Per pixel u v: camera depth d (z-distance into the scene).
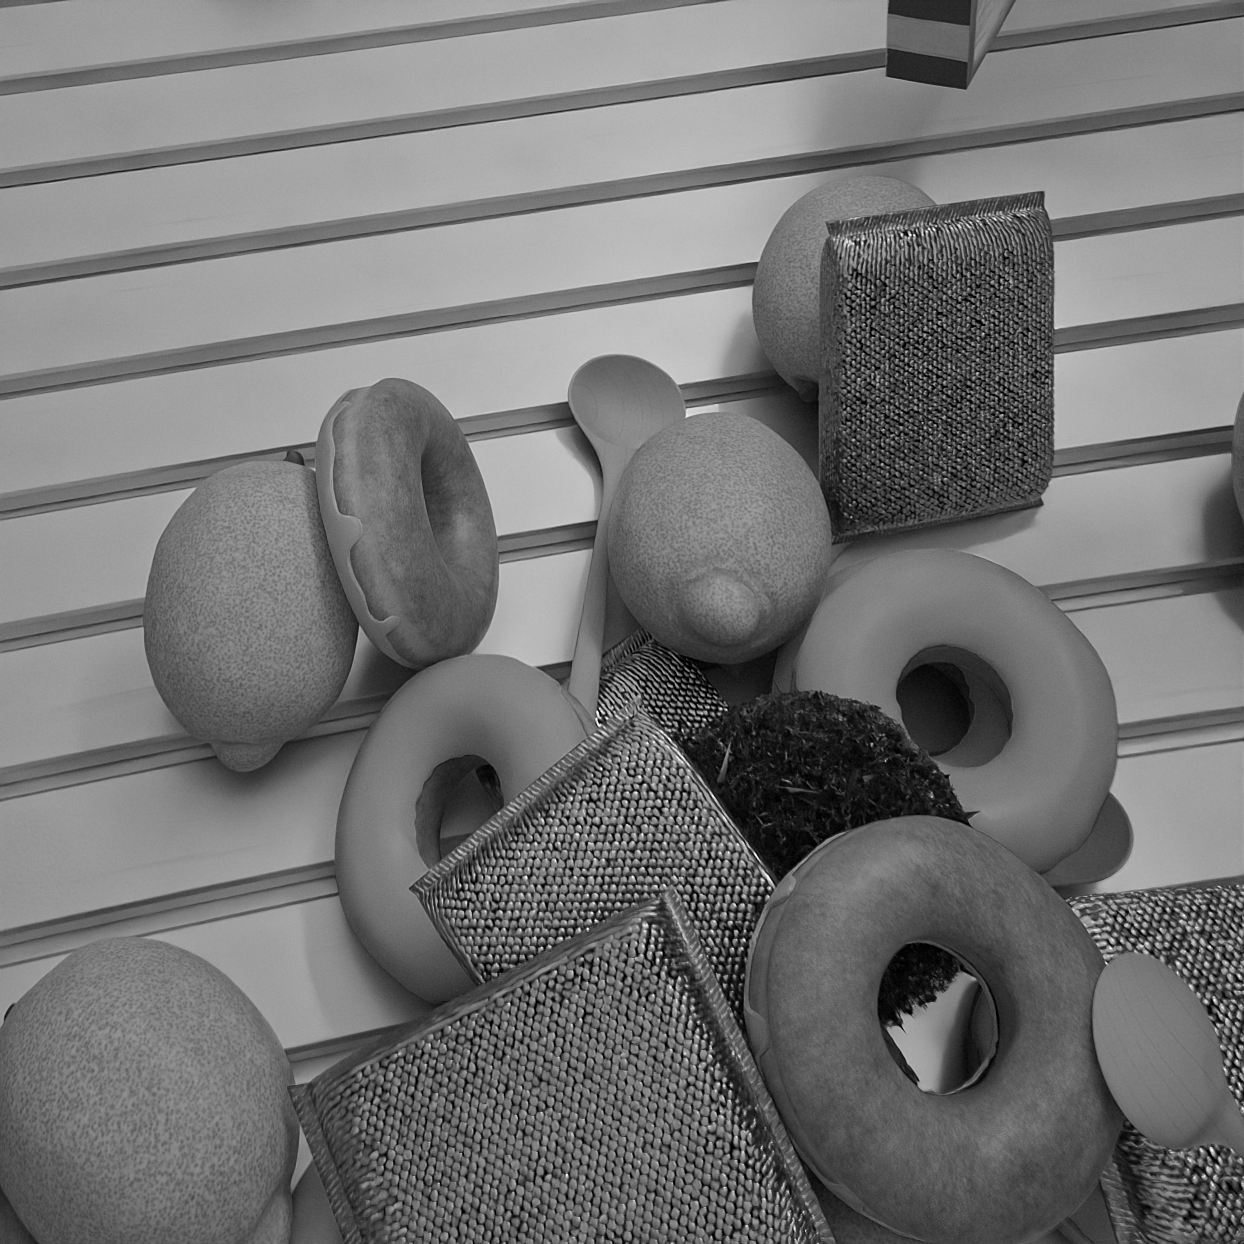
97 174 0.788
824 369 0.657
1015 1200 0.475
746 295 0.744
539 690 0.576
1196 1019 0.498
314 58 0.813
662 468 0.625
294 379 0.717
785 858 0.545
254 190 0.770
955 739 0.640
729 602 0.592
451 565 0.630
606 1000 0.494
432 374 0.719
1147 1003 0.495
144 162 0.787
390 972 0.564
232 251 0.764
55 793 0.623
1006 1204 0.474
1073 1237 0.547
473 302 0.739
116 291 0.739
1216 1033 0.536
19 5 0.841
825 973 0.484
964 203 0.650
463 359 0.723
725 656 0.609
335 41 0.824
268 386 0.715
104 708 0.640
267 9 0.830
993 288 0.651
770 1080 0.491
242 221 0.761
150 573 0.613
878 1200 0.473
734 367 0.724
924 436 0.660
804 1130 0.479
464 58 0.815
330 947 0.596
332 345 0.740
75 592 0.664
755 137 0.792
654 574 0.605
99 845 0.613
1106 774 0.564
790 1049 0.481
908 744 0.545
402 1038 0.508
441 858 0.594
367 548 0.585
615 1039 0.492
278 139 0.791
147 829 0.616
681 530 0.603
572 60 0.815
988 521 0.688
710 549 0.597
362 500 0.589
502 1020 0.500
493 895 0.524
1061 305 0.744
